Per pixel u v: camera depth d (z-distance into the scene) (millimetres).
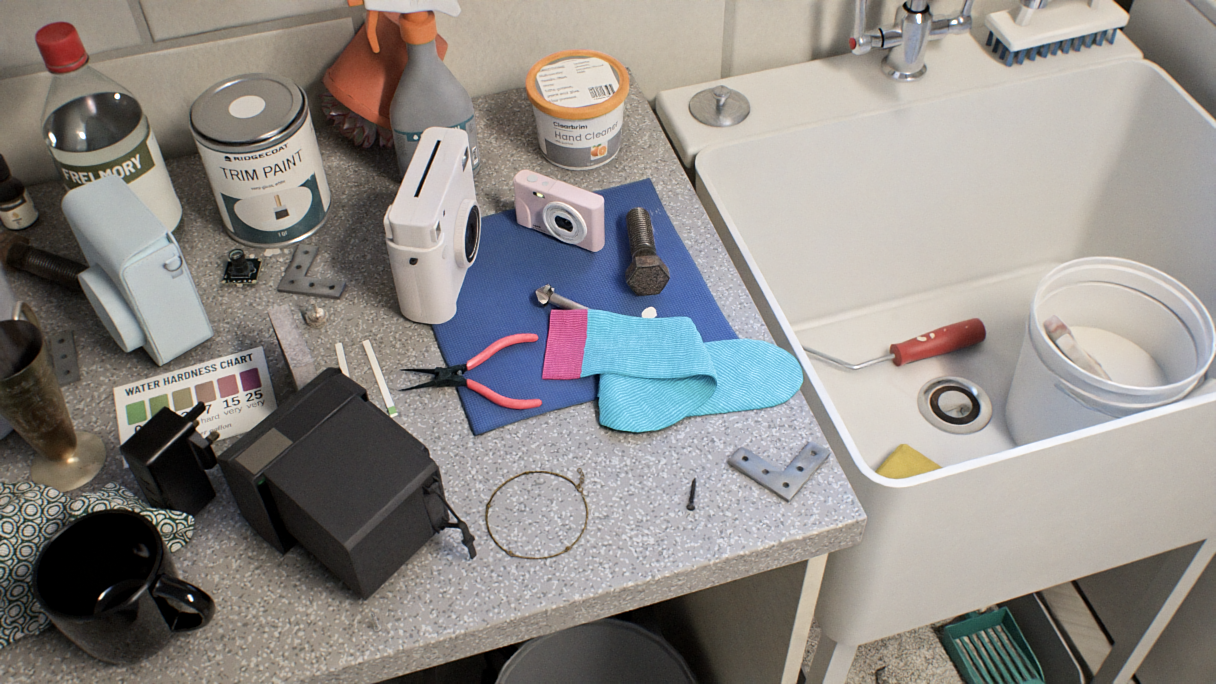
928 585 1172
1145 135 1385
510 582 881
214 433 906
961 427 1401
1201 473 1161
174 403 997
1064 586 1877
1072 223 1529
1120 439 1036
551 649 1580
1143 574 1679
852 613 1185
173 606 830
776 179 1326
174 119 1197
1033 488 1062
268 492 886
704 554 893
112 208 962
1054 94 1362
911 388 1443
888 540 1056
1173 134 1340
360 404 869
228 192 1072
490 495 932
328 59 1200
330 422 858
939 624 1789
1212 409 1046
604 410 971
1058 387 1245
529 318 1053
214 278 1095
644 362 1002
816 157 1321
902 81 1335
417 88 1086
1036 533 1151
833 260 1448
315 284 1082
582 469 946
